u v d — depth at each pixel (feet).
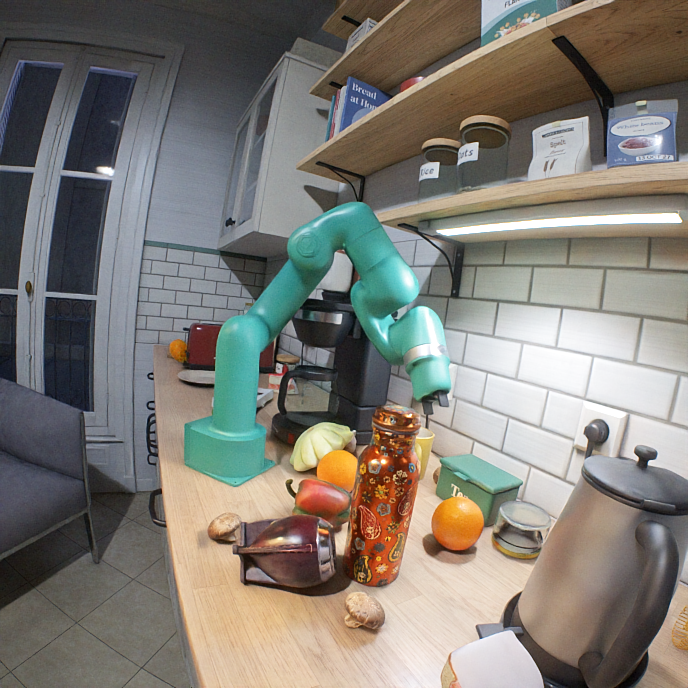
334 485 1.751
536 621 0.906
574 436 1.903
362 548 1.304
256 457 2.098
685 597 1.130
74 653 2.691
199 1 5.027
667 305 1.478
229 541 1.461
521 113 2.138
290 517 1.298
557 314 2.045
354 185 4.238
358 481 1.326
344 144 3.190
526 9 1.609
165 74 5.276
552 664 0.808
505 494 1.852
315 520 1.286
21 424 3.740
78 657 2.665
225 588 1.176
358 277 3.935
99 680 2.503
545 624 0.870
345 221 1.917
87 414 5.847
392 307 2.043
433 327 2.002
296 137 4.146
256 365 2.078
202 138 5.941
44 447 3.763
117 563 4.367
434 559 1.529
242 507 1.754
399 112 2.469
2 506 2.872
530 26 1.352
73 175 5.010
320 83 3.633
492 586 1.349
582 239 1.893
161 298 6.148
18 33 3.578
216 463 1.992
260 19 5.705
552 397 2.049
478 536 1.546
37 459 3.769
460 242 2.682
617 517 0.792
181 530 1.459
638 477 0.840
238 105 6.123
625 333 1.676
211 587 1.164
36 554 3.903
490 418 2.447
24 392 4.076
